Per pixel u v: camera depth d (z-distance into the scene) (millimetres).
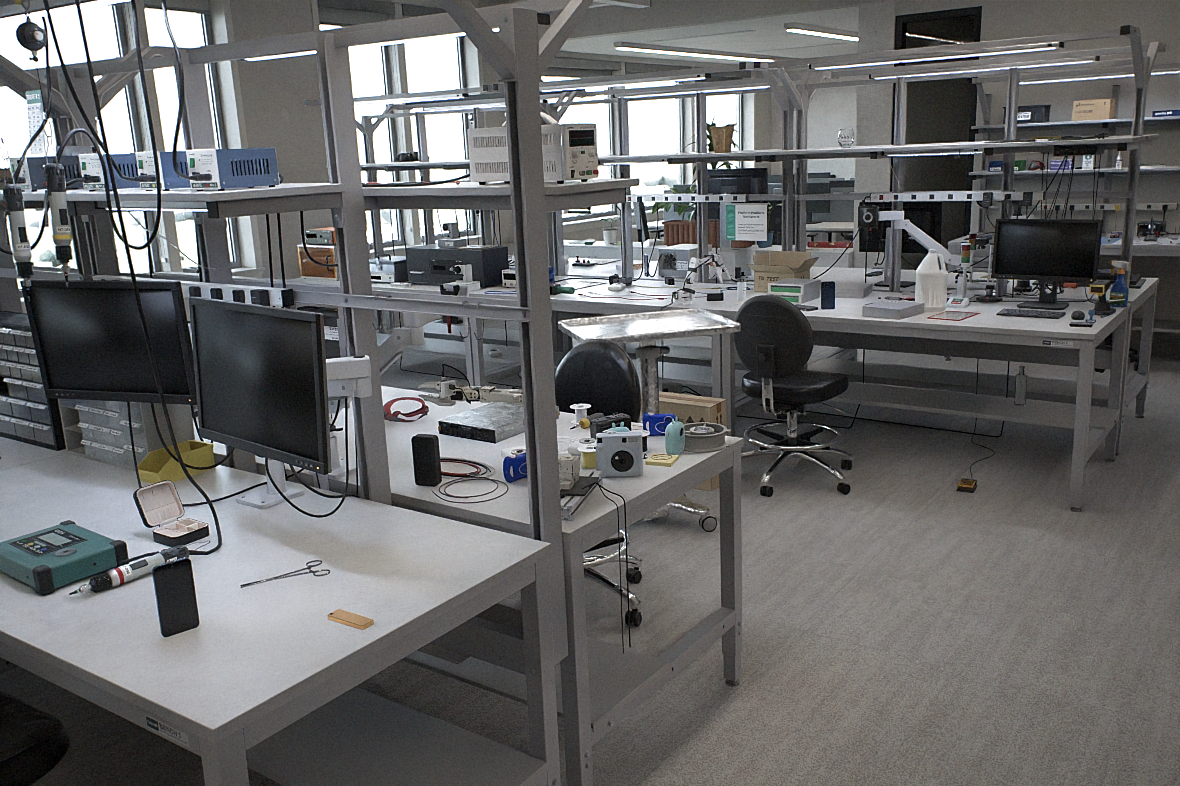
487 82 10424
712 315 4659
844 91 14960
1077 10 7465
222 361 2427
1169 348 7586
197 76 2813
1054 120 7700
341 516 2604
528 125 2181
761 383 5041
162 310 2704
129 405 2872
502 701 3268
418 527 2505
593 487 2692
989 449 5607
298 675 1821
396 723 2643
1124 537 4362
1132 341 7715
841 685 3282
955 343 5654
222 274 2937
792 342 4816
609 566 4267
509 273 6628
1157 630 3565
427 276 6955
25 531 2599
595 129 2397
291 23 8437
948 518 4645
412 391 3922
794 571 4146
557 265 7229
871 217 5510
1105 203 7613
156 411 3002
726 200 6267
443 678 3425
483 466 2951
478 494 2725
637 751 2972
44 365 2883
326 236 7424
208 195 2215
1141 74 4854
